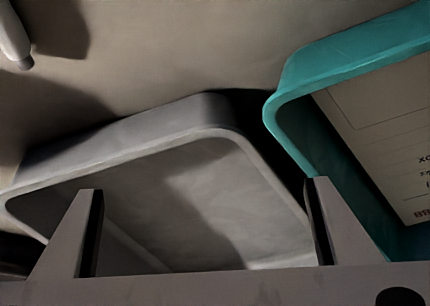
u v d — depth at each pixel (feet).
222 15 1.409
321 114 1.624
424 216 1.961
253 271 0.339
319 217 0.516
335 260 0.471
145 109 1.649
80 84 1.581
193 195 1.933
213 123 1.500
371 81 1.513
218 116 1.516
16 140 1.753
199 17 1.414
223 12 1.402
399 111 1.593
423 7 1.335
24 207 1.794
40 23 1.432
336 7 1.388
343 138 1.677
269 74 1.547
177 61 1.517
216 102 1.549
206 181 1.877
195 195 1.933
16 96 1.617
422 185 1.836
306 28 1.434
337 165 1.687
